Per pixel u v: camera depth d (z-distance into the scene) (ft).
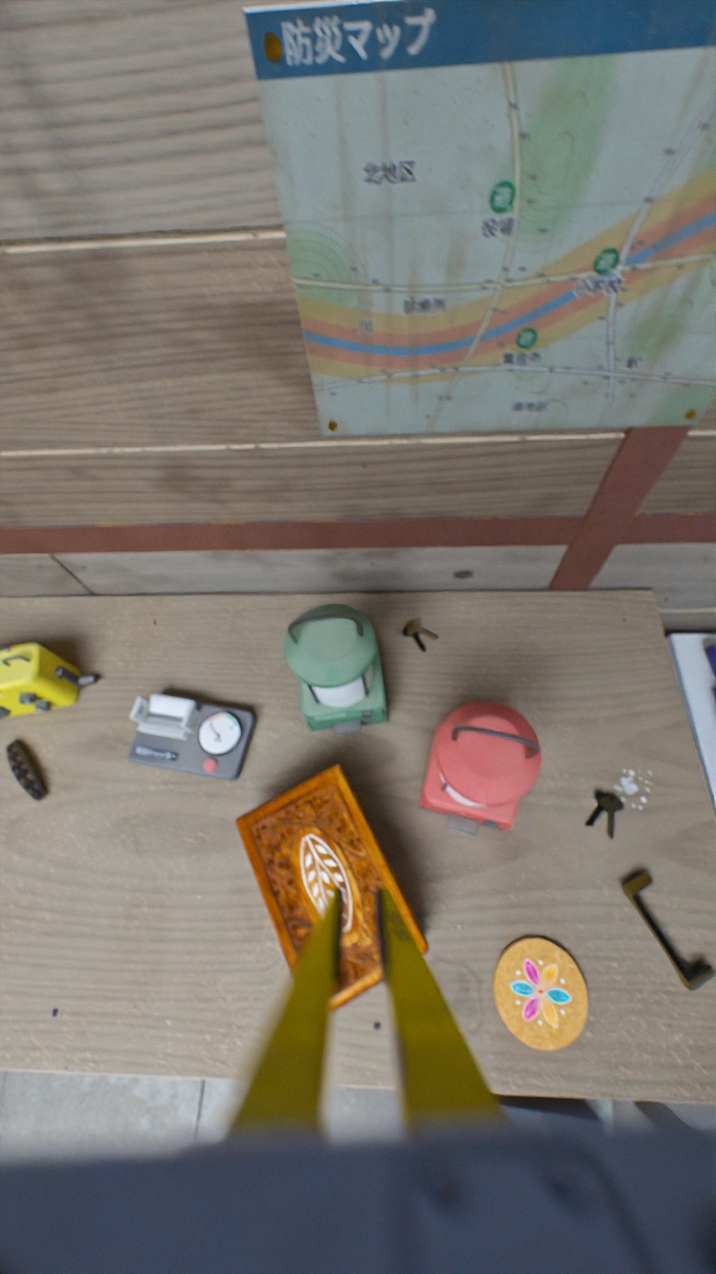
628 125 0.900
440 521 1.932
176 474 1.744
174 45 0.839
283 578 2.351
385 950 0.407
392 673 2.197
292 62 0.839
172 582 2.404
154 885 1.857
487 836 1.870
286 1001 0.321
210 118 0.919
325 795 1.683
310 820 1.648
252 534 2.031
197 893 1.836
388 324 1.235
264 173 0.990
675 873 1.778
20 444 1.633
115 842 1.935
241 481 1.768
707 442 1.569
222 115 0.915
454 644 2.245
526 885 1.788
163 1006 1.683
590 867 1.802
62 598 2.485
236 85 0.880
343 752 2.047
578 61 0.831
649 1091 1.514
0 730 2.178
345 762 2.028
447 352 1.297
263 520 1.962
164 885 1.855
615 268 1.111
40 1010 1.697
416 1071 0.260
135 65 0.861
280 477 1.746
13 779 2.074
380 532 2.001
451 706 2.112
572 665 2.166
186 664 2.275
